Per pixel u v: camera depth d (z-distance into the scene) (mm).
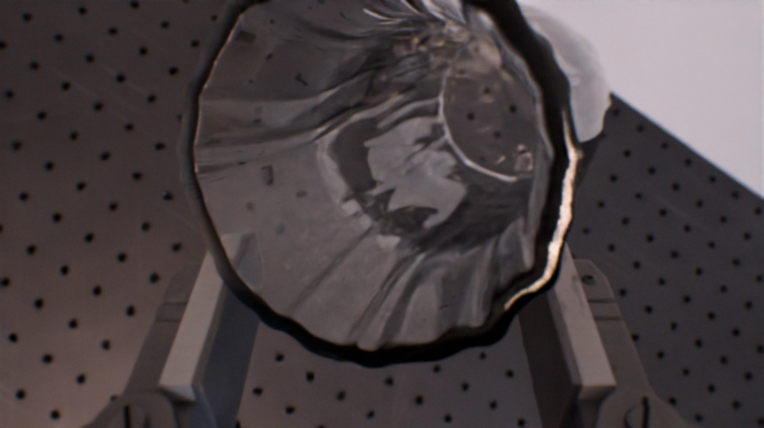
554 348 97
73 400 370
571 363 90
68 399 369
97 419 83
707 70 399
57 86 397
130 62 409
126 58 409
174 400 90
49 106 395
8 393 364
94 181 392
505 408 422
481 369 423
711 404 453
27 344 370
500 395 422
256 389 403
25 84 394
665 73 425
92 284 382
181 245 408
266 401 391
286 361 398
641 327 452
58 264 380
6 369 365
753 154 449
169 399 90
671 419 81
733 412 455
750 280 477
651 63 424
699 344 462
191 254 397
